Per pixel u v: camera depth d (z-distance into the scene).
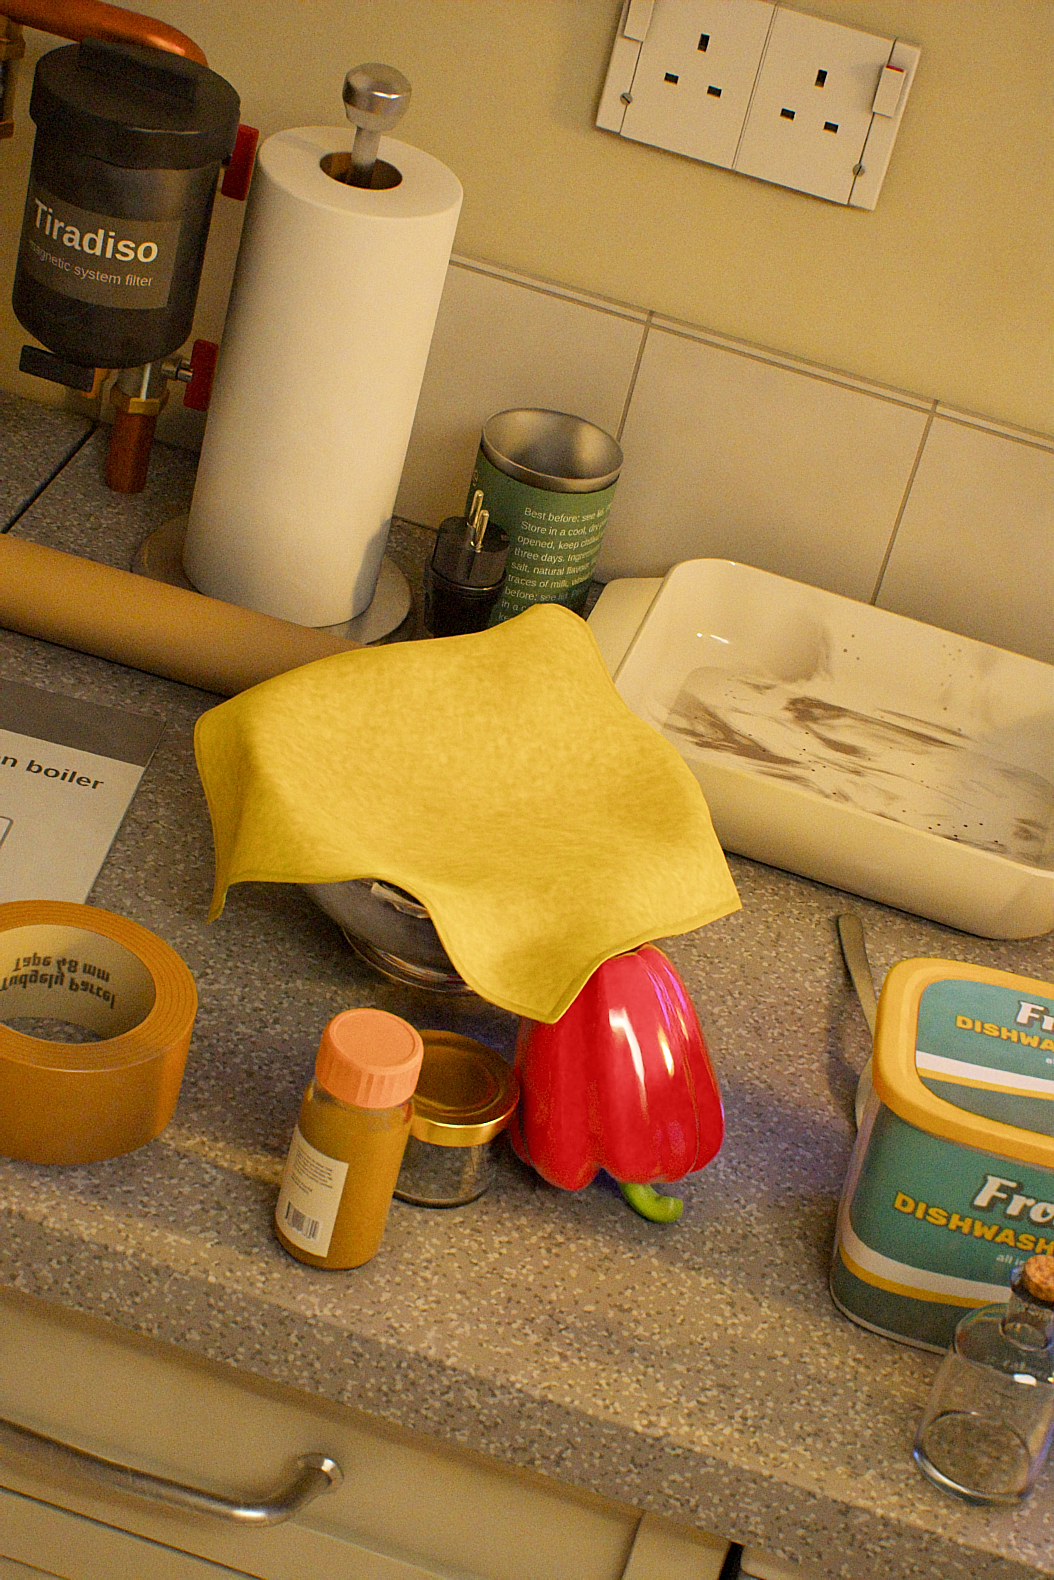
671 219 1.703
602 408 1.757
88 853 1.502
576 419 1.725
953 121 1.642
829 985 1.547
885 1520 1.271
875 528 1.751
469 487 1.799
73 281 1.582
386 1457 1.382
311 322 1.589
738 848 1.608
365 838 1.433
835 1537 1.282
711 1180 1.411
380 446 1.639
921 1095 1.290
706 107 1.660
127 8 1.720
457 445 1.788
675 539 1.783
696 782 1.497
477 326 1.751
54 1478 1.424
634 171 1.695
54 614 1.621
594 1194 1.387
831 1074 1.491
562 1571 1.389
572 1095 1.342
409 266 1.582
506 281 1.735
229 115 1.565
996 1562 1.268
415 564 1.784
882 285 1.692
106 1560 1.441
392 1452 1.380
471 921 1.370
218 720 1.482
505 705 1.504
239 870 1.403
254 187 1.589
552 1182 1.356
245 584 1.669
